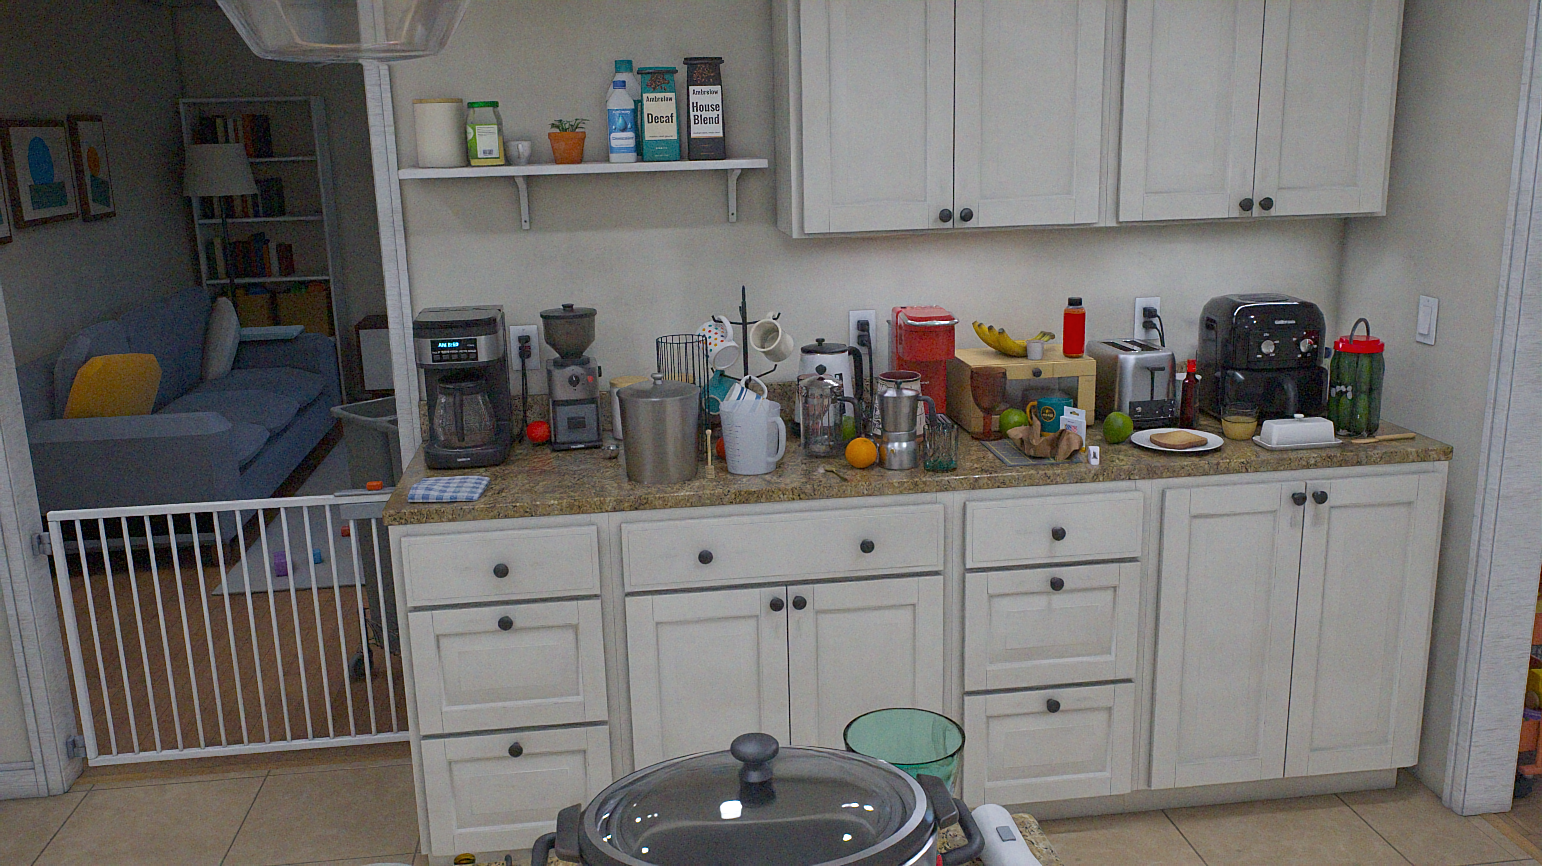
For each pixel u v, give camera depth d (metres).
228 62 7.721
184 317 6.291
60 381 5.084
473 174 2.973
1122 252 3.421
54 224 5.850
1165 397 3.177
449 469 3.000
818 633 2.861
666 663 2.830
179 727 3.463
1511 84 2.810
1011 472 2.848
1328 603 3.002
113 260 6.520
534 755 2.844
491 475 2.939
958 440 3.140
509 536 2.712
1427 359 3.155
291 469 6.058
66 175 5.929
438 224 3.184
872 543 2.788
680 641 2.817
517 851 2.989
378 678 4.067
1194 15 2.966
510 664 2.780
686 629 2.816
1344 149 3.086
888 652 2.885
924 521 2.820
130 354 5.222
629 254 3.260
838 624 2.856
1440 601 3.156
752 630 2.838
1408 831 3.055
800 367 3.205
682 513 2.768
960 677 2.943
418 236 3.185
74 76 6.164
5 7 5.485
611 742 2.873
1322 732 3.080
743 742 1.136
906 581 2.849
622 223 3.240
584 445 3.138
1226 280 3.476
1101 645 2.951
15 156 5.427
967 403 3.202
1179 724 3.025
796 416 3.231
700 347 3.128
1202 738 3.039
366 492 3.363
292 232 7.996
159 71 7.355
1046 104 2.971
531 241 3.222
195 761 3.560
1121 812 3.168
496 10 3.085
